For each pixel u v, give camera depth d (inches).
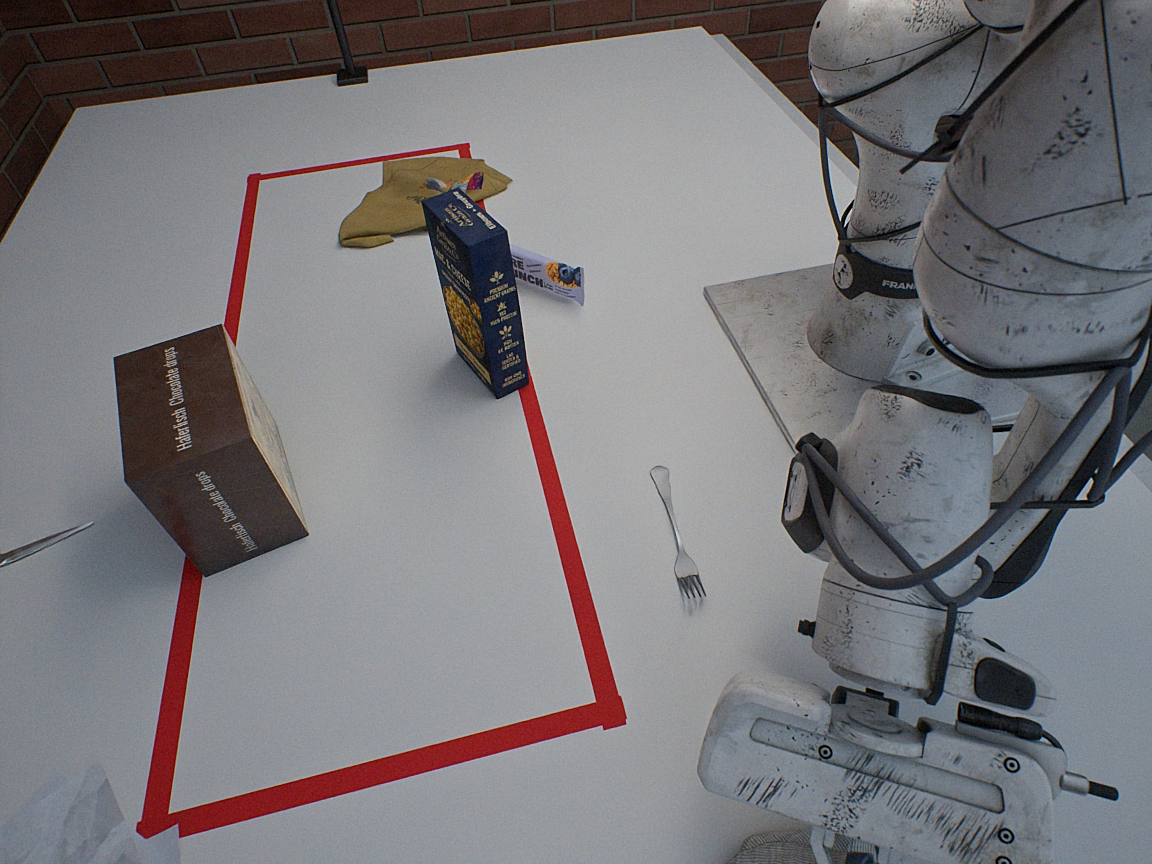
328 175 47.15
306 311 37.55
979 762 16.21
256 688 23.99
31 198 46.52
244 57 70.96
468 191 44.42
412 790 21.68
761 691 17.48
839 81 23.98
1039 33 11.19
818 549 19.82
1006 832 15.90
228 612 25.93
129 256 41.60
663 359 34.10
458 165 47.06
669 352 34.41
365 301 37.94
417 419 32.04
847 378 32.21
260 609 25.96
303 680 24.12
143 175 48.05
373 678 24.08
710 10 78.31
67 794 21.91
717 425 31.16
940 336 31.26
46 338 36.82
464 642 24.83
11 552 27.79
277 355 35.29
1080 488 17.60
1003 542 19.22
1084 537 26.75
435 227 28.73
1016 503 13.49
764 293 36.51
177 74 70.64
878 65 23.18
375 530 28.10
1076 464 16.97
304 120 52.78
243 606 26.07
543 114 52.03
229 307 38.00
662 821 20.88
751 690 17.55
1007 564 19.42
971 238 13.10
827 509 18.85
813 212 42.13
